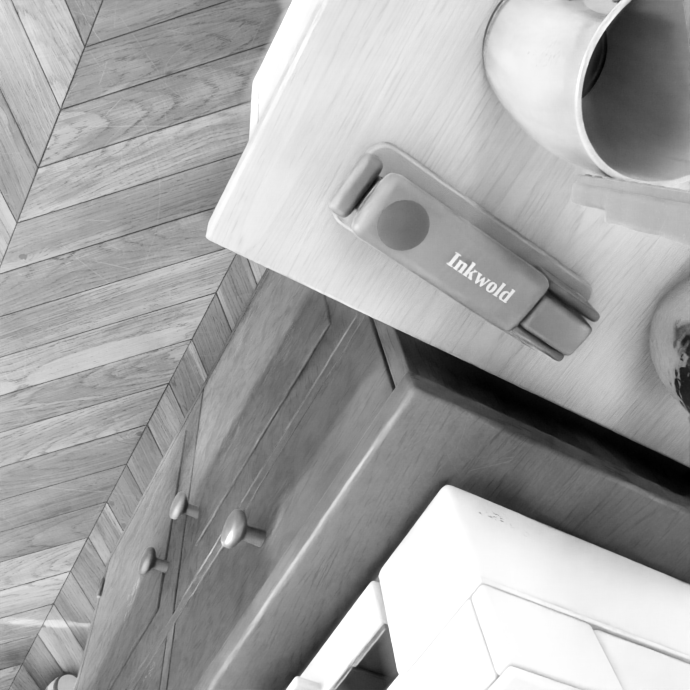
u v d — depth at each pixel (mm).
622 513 485
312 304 754
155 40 1067
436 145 421
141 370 1309
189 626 684
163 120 1119
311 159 419
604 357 494
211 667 544
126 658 853
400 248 392
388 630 446
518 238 441
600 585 441
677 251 463
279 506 595
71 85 1086
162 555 907
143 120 1116
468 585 389
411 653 410
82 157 1134
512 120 418
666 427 525
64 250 1199
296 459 605
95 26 1053
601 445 540
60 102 1096
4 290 1222
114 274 1224
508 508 476
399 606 441
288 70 399
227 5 1054
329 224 438
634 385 506
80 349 1281
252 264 1235
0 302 1231
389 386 493
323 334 681
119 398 1331
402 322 471
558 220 447
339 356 616
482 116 416
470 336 479
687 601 483
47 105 1096
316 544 478
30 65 1070
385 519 472
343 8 385
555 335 426
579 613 403
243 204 428
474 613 375
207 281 1242
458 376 510
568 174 435
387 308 466
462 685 359
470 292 407
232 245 439
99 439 1367
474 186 434
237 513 588
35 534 1456
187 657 650
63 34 1054
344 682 459
